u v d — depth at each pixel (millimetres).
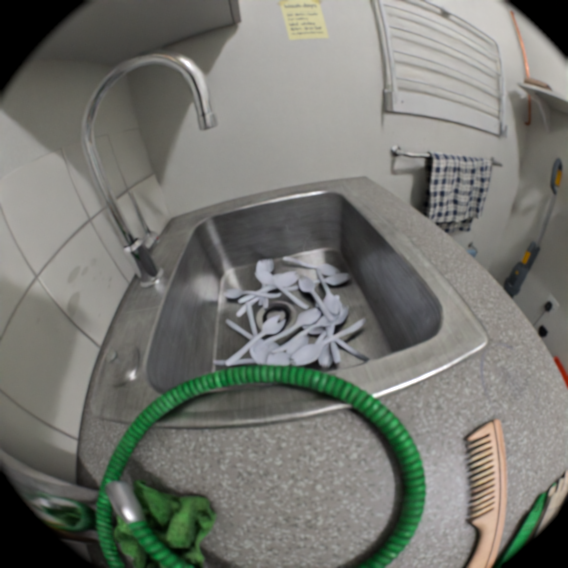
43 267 141
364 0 191
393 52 323
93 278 244
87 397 169
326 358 368
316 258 596
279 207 526
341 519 87
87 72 121
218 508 98
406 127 495
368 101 440
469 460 93
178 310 329
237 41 284
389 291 348
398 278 312
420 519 64
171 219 567
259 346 382
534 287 678
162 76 300
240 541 74
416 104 431
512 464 66
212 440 147
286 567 53
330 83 400
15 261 90
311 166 560
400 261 298
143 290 319
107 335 252
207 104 183
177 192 533
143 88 303
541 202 522
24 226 102
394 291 330
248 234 557
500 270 947
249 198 562
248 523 88
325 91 416
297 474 122
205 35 249
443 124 481
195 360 334
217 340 434
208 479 118
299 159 541
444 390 149
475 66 291
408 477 94
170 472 119
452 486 82
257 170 543
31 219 114
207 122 196
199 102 178
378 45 312
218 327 460
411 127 494
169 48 245
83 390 167
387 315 366
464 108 419
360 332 403
